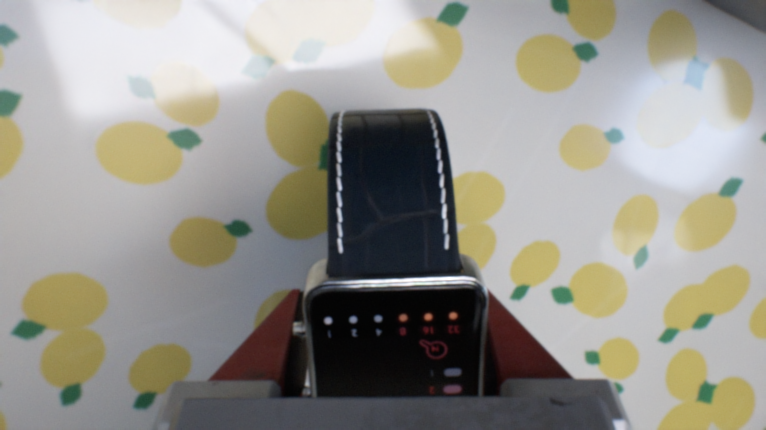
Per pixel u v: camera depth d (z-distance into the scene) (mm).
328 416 89
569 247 254
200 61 203
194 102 206
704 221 266
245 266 223
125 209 209
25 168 199
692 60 246
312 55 211
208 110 207
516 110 234
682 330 278
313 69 212
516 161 239
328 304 115
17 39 189
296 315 141
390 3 213
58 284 210
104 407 224
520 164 239
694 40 244
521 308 255
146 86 201
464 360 121
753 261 278
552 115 238
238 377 119
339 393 123
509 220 244
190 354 227
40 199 202
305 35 209
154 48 199
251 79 208
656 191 257
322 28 210
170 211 213
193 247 217
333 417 88
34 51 191
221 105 208
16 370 213
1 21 187
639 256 263
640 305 269
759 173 267
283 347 127
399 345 119
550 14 228
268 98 211
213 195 215
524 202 244
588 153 245
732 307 282
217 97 207
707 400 292
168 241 215
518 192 242
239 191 216
